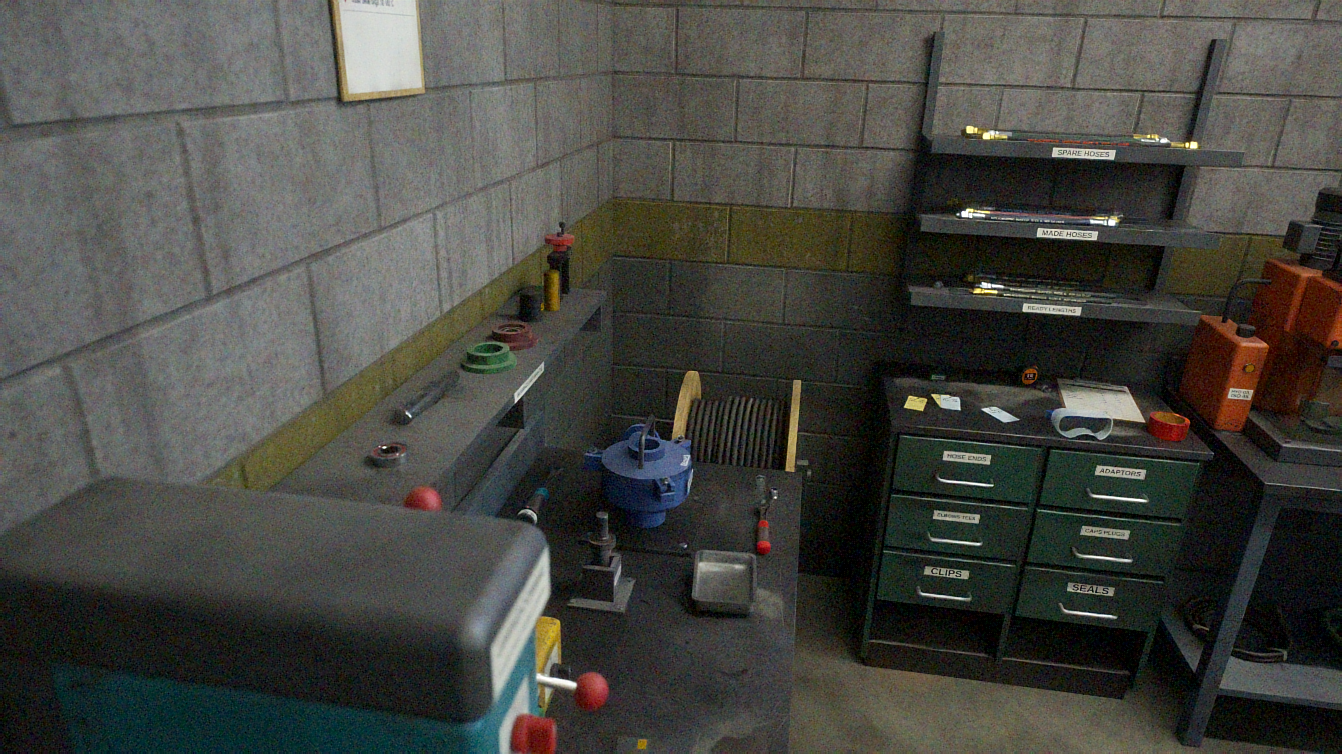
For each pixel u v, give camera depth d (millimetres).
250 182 1008
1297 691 2418
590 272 2658
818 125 2676
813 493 3147
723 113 2709
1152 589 2479
